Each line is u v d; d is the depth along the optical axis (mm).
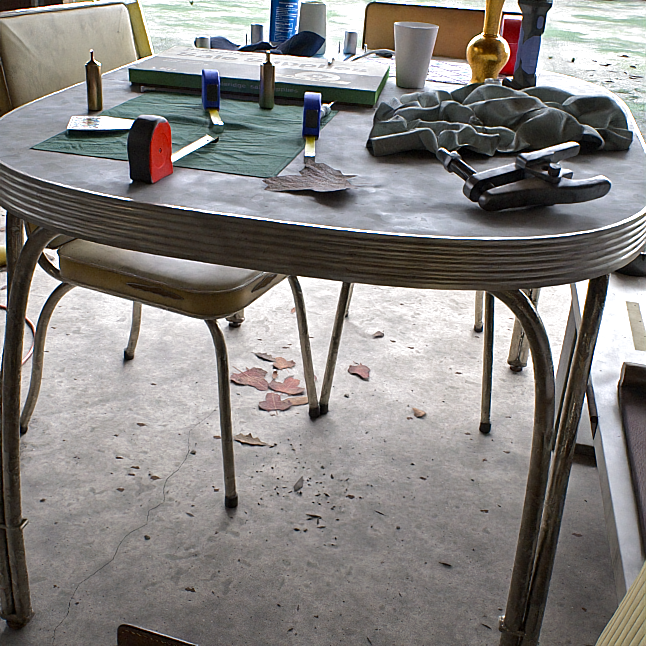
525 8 1535
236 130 1295
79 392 2044
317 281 2712
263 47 1841
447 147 1247
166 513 1670
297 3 1973
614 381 1315
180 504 1697
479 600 1511
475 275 956
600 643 589
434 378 2205
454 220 992
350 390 2127
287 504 1716
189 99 1466
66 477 1752
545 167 1052
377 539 1639
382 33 2091
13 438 1252
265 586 1511
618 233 1013
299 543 1616
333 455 1876
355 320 2479
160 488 1738
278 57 1719
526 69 1569
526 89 1466
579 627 1468
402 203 1036
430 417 2037
